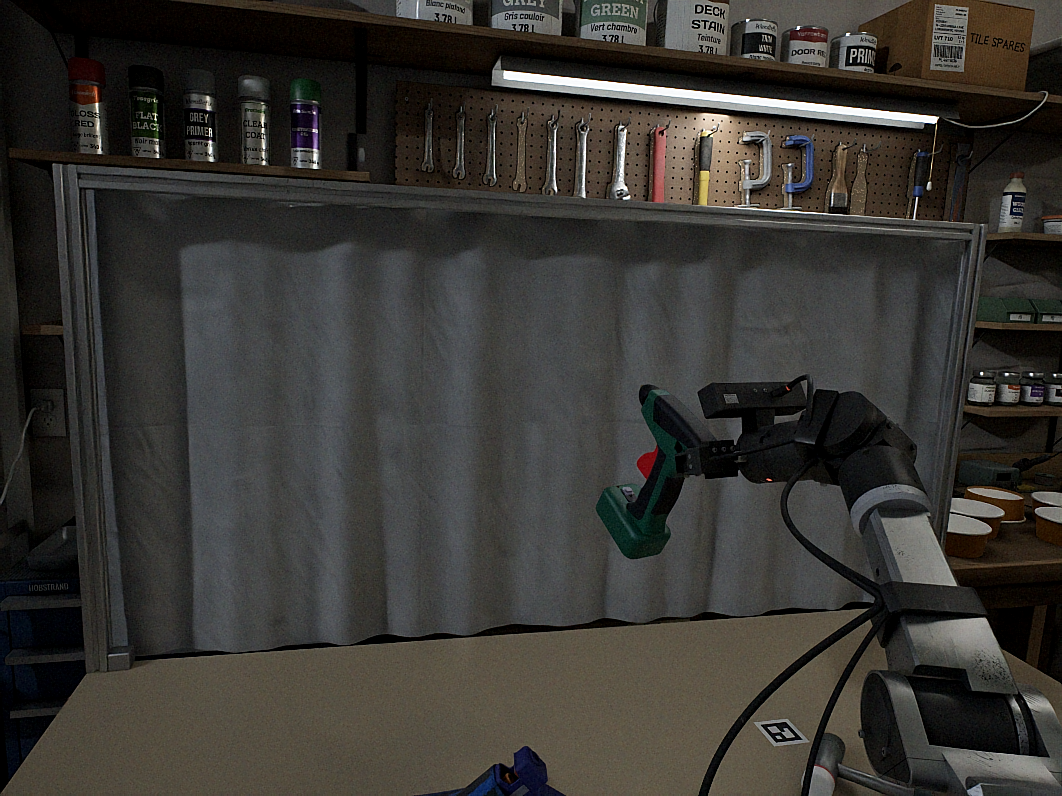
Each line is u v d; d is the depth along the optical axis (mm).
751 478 715
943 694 423
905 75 1761
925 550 502
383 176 1746
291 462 1138
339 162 1719
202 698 1020
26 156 1374
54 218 1606
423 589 1213
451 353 1162
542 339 1191
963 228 1273
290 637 1179
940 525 1375
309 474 1147
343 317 1106
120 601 1114
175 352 1081
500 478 1218
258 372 1098
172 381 1087
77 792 827
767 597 1360
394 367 1144
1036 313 2031
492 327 1162
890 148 1985
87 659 1068
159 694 1026
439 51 1583
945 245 1332
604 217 1129
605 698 1058
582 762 913
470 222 1128
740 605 1339
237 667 1104
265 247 1074
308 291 1103
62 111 1576
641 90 1693
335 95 1693
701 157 1837
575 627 1354
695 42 1640
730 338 1273
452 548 1211
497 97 1731
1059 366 2289
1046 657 2328
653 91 1699
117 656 1078
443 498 1200
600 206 1131
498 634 1322
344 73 1690
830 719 1026
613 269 1197
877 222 1234
